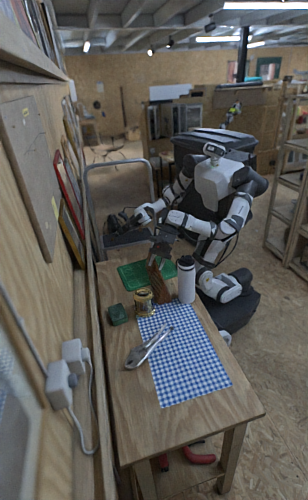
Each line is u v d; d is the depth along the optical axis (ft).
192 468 3.628
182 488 3.456
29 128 2.534
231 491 4.063
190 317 3.674
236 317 6.265
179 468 3.635
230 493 4.044
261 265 8.803
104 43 22.714
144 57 28.566
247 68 32.192
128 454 2.363
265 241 9.496
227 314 6.358
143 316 3.695
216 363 3.063
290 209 8.732
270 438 4.626
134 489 3.914
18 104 2.273
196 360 3.109
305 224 7.830
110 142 28.195
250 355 6.011
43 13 7.828
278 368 5.712
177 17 15.948
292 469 4.250
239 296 6.828
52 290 2.407
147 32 17.371
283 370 5.668
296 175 8.241
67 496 1.698
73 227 4.245
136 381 2.934
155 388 2.857
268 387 5.378
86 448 2.044
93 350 2.683
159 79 30.030
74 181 6.060
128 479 4.092
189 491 4.088
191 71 30.522
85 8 13.596
